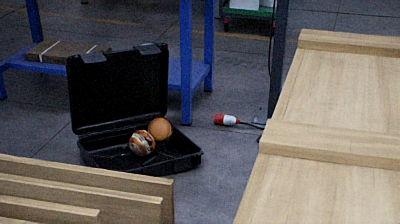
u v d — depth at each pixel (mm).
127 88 2763
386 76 1246
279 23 2898
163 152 2817
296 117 1056
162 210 1309
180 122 3130
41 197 1342
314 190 843
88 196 1310
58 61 3271
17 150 2790
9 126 2999
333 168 901
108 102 2755
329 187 852
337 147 914
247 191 834
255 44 4297
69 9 4834
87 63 2469
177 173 2669
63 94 3376
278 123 981
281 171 887
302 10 5122
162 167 2602
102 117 2791
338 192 841
